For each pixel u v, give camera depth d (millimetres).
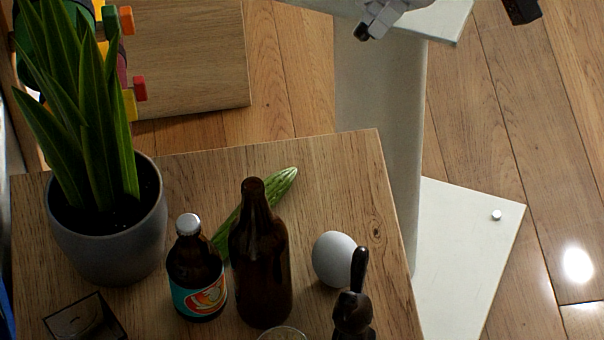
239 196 1987
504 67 3291
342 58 2396
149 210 1830
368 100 2437
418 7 1607
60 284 1911
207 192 1992
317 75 3294
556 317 2902
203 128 3212
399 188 2647
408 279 1900
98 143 1705
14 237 1957
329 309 1876
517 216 3033
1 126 2136
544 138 3168
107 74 1701
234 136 3196
